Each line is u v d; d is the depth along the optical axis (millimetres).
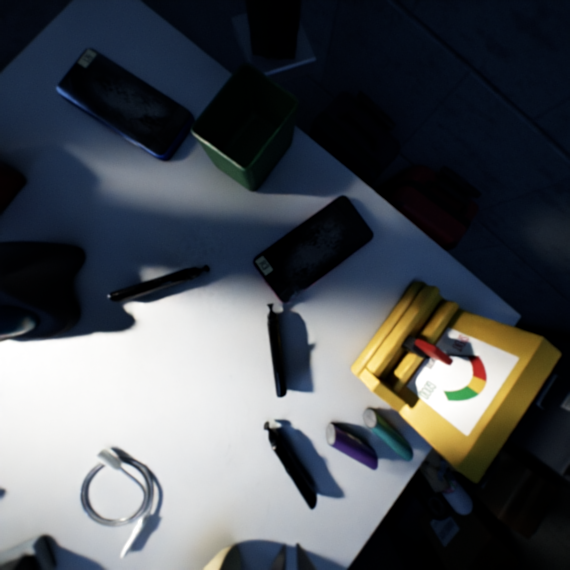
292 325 163
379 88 458
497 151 409
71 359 151
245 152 159
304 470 161
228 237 161
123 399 153
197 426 156
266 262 154
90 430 151
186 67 162
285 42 144
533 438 581
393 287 169
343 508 163
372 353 153
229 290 160
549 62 280
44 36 155
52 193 153
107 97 149
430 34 335
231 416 158
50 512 148
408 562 663
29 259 122
